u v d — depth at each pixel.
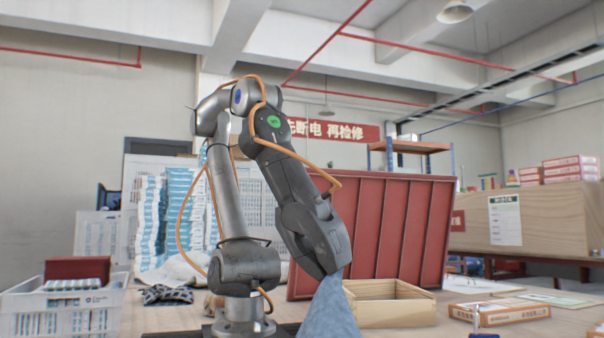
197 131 0.833
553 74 5.887
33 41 5.371
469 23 5.779
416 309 0.779
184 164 2.656
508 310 0.790
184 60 6.151
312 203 0.583
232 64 5.532
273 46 5.313
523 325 0.772
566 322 0.789
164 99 5.950
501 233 2.530
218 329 0.620
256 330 0.613
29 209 5.082
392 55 5.630
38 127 5.253
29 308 1.383
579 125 7.007
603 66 6.665
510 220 2.473
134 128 5.727
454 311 0.838
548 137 7.556
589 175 2.157
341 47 5.732
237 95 0.664
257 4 4.027
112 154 5.564
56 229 5.169
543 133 7.658
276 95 0.669
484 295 1.112
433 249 1.198
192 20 4.931
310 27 5.579
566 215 2.142
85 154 5.430
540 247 2.274
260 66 6.632
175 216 1.714
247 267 0.637
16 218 5.012
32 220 5.078
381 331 0.744
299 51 5.455
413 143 3.889
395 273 1.156
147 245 1.684
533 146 7.847
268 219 2.309
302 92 6.867
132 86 5.798
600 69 6.709
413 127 7.694
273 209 2.298
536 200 2.316
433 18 4.732
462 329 0.751
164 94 5.960
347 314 0.517
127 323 0.803
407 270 1.171
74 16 4.405
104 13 4.535
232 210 0.711
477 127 8.358
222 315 0.662
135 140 5.698
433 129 7.293
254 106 0.619
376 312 0.771
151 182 1.724
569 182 2.137
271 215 2.322
